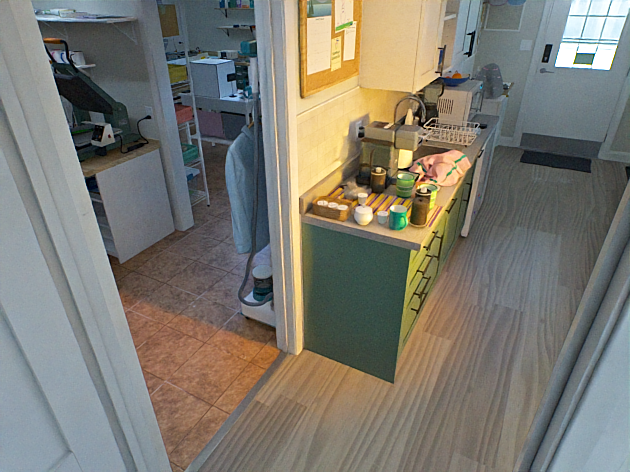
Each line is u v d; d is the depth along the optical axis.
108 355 1.142
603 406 0.403
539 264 3.314
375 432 2.102
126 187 3.270
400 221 1.943
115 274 3.280
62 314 0.939
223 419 2.177
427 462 1.967
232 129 5.075
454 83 3.275
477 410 2.201
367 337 2.286
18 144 0.808
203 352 2.574
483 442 2.048
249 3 6.525
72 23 3.344
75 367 1.001
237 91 5.149
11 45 0.769
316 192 2.180
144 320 2.827
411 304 2.255
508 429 2.105
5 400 0.874
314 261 2.222
